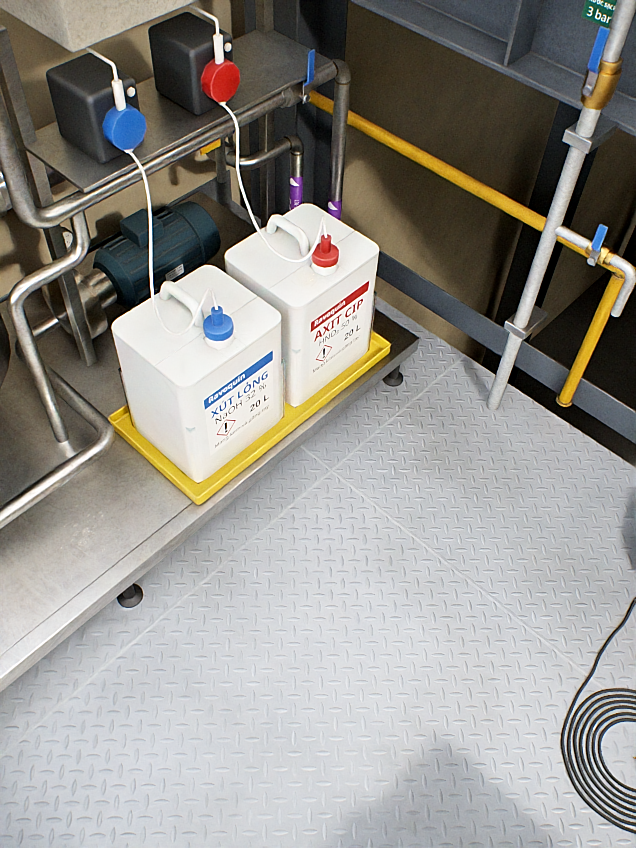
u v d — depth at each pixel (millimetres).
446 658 1765
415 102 3225
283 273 1795
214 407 1703
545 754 1648
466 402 2214
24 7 1375
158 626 1787
